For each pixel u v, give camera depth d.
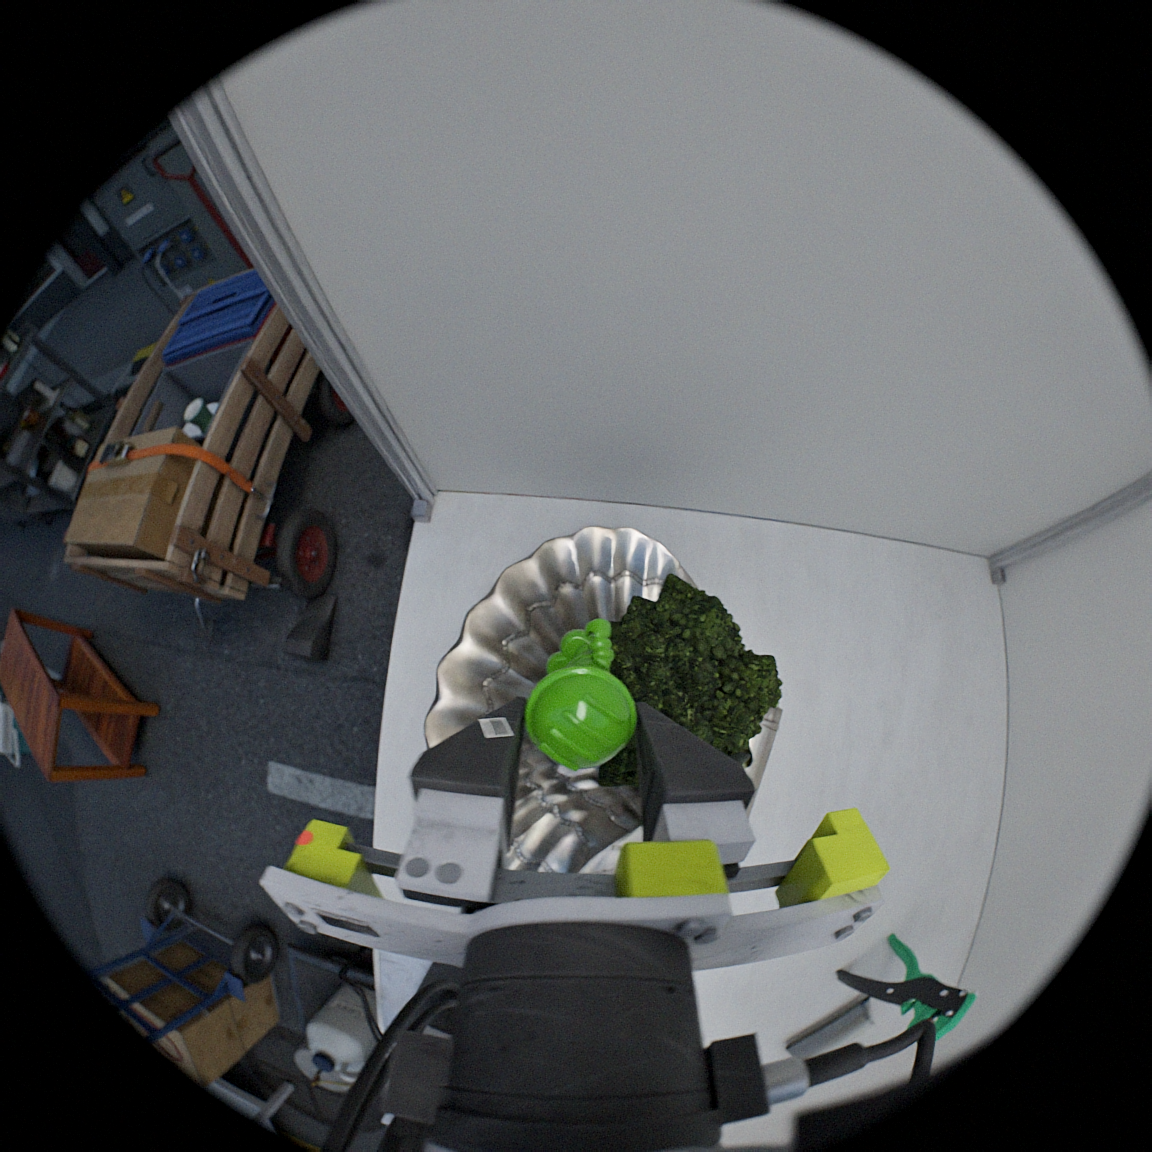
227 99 0.057
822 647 0.405
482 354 0.251
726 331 0.211
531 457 0.375
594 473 0.394
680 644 0.246
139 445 0.612
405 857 0.085
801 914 0.074
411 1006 0.099
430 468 0.405
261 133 0.083
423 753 0.112
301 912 0.076
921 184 0.087
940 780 0.358
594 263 0.179
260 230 0.124
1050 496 0.259
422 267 0.181
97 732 0.911
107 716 0.931
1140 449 0.135
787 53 0.056
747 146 0.103
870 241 0.128
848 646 0.405
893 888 0.326
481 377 0.273
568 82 0.086
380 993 0.302
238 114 0.068
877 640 0.406
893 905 0.319
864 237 0.127
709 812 0.099
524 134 0.110
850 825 0.089
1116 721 0.189
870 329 0.180
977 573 0.426
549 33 0.064
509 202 0.145
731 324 0.205
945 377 0.191
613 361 0.250
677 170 0.122
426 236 0.162
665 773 0.110
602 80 0.084
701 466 0.360
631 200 0.140
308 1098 0.624
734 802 0.102
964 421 0.221
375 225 0.151
